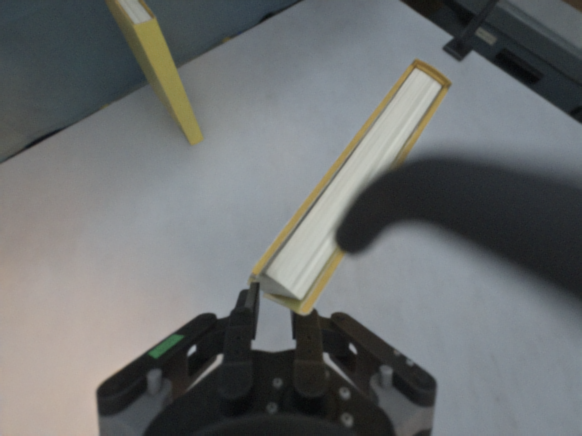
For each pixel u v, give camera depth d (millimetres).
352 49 644
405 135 138
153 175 475
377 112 135
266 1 636
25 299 384
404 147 131
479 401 388
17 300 383
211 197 469
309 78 596
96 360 365
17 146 463
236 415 84
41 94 429
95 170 468
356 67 622
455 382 395
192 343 122
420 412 96
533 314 443
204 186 475
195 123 462
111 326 382
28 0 349
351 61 628
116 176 467
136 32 292
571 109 749
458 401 386
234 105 549
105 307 390
